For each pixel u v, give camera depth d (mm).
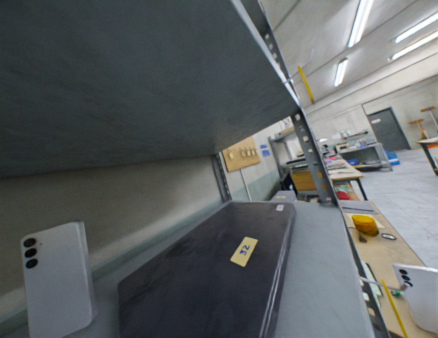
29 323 145
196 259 187
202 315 109
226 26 81
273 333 97
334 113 3708
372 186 2314
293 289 129
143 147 250
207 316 107
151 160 371
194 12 70
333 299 112
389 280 360
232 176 692
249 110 218
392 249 446
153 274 181
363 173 3168
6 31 58
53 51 69
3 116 99
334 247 165
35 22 57
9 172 194
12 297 193
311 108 4084
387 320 288
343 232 187
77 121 127
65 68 79
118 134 174
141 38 74
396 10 1536
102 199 295
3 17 54
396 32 1914
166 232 373
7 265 197
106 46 74
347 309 103
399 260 405
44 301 149
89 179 288
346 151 3290
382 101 4420
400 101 4143
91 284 163
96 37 68
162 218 376
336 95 3581
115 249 287
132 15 64
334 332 92
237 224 263
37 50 67
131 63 87
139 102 125
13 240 205
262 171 1002
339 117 3652
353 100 3387
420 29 2000
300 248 180
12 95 85
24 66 72
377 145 2874
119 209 311
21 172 206
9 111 96
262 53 109
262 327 90
